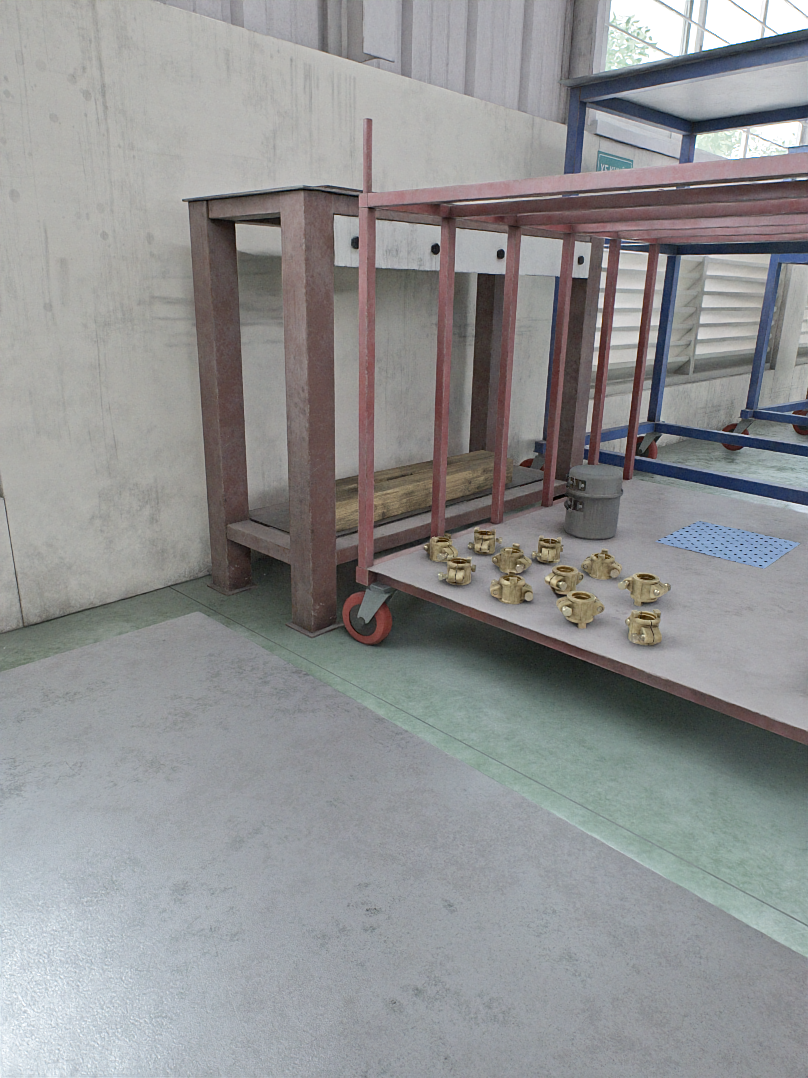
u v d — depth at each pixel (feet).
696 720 4.943
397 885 2.361
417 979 2.041
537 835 2.591
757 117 9.770
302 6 7.119
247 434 7.160
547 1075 1.798
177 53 5.858
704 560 5.877
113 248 5.855
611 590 5.243
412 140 7.777
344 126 7.133
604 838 3.855
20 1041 1.851
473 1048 1.859
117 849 2.485
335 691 3.486
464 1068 1.810
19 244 5.375
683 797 4.183
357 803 2.732
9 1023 1.895
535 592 5.178
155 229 6.058
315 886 2.350
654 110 9.733
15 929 2.170
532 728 4.811
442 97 7.936
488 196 4.156
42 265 5.516
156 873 2.387
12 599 5.928
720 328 14.893
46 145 5.351
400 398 8.543
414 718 4.894
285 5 6.993
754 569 5.707
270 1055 1.831
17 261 5.391
